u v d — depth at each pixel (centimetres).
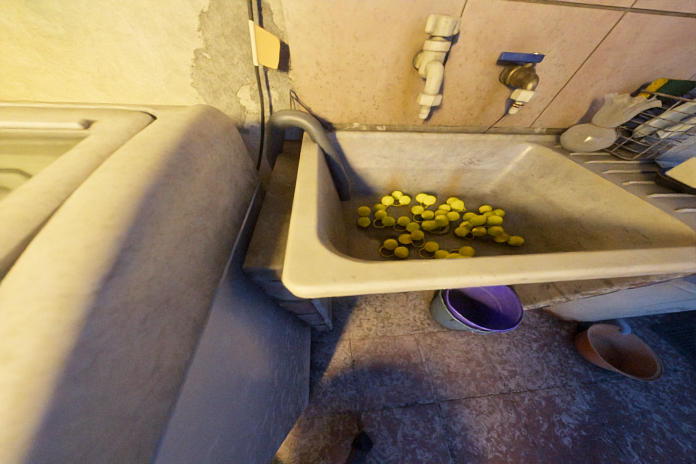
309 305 38.9
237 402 23.1
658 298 64.5
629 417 75.8
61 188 12.8
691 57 37.6
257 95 37.9
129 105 21.7
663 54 36.8
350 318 96.0
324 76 35.4
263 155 49.3
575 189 40.8
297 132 44.9
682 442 71.7
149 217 13.7
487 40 33.0
